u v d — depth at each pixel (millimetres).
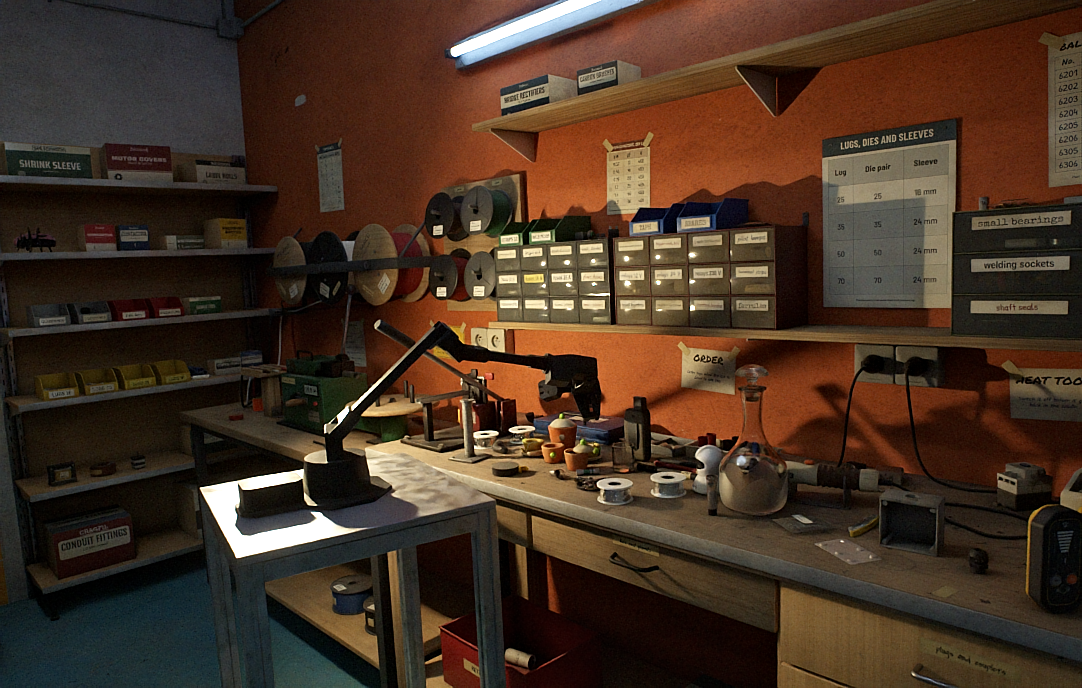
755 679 1889
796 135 1652
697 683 1723
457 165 2527
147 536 3426
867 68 1524
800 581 1117
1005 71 1348
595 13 1977
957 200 1431
